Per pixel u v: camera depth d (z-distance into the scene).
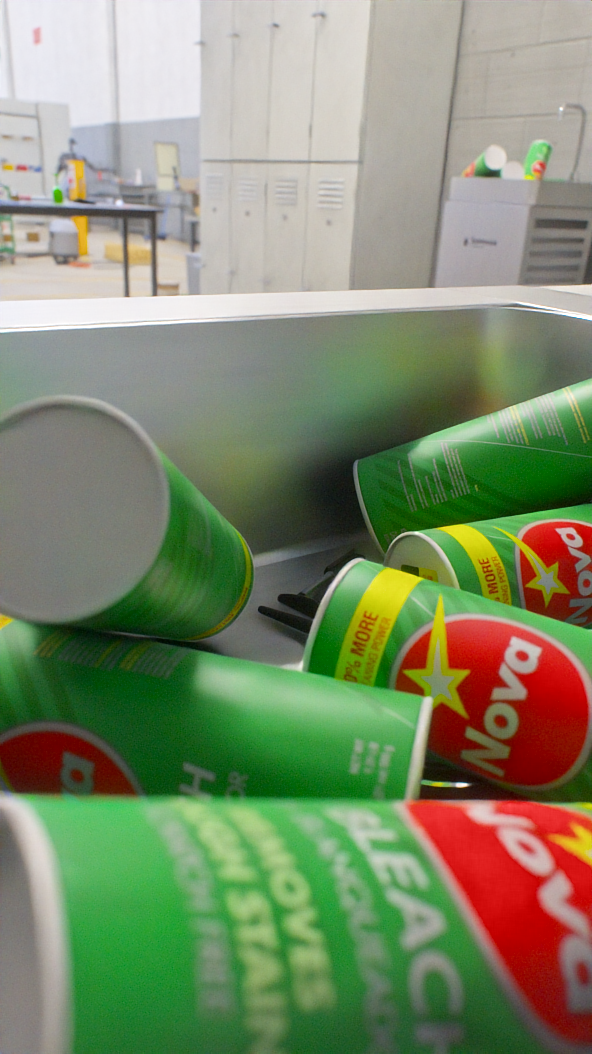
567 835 0.170
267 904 0.113
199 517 0.258
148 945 0.099
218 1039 0.098
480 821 0.161
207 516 0.275
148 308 0.424
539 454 0.414
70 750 0.236
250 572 0.372
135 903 0.103
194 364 0.407
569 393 0.422
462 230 2.351
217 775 0.226
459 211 2.347
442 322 0.496
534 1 2.403
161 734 0.232
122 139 14.066
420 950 0.123
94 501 0.219
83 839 0.109
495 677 0.263
